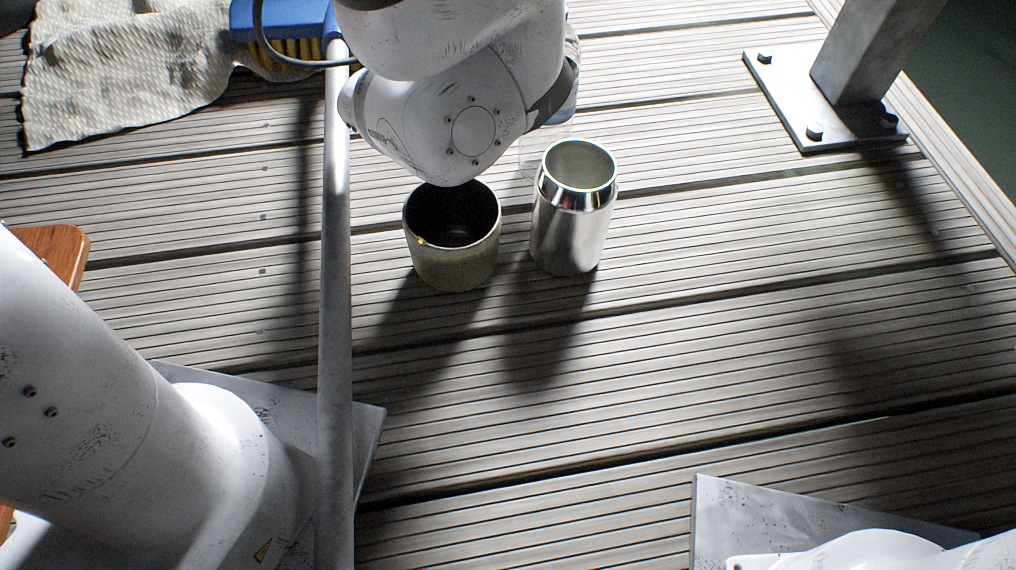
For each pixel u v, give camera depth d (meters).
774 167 0.630
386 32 0.296
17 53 0.712
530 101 0.396
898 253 0.573
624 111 0.672
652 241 0.576
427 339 0.522
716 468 0.460
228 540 0.348
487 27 0.316
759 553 0.418
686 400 0.490
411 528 0.433
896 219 0.595
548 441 0.470
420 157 0.378
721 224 0.588
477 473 0.456
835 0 0.792
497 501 0.444
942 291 0.550
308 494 0.430
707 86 0.698
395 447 0.466
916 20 0.586
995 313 0.538
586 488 0.450
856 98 0.661
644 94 0.689
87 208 0.587
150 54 0.702
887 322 0.532
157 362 0.489
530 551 0.426
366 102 0.416
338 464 0.399
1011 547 0.231
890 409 0.496
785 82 0.688
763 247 0.574
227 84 0.661
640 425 0.478
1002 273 0.562
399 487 0.449
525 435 0.472
